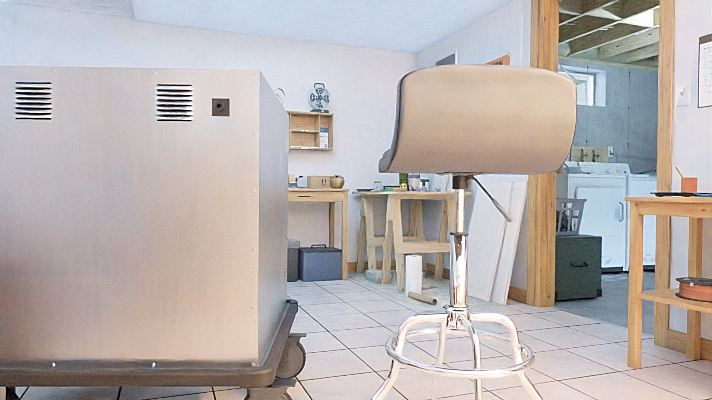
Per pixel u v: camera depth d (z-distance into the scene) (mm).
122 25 3965
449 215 4017
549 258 3260
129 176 1315
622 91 5746
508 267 3329
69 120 1309
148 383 1269
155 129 1316
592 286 3505
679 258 2366
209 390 1843
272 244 1614
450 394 1828
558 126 1194
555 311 3153
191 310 1324
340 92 4590
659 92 2448
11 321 1312
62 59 3827
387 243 3988
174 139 1317
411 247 3831
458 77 1166
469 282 3630
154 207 1318
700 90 2269
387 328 2720
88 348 1318
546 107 1185
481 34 3865
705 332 2251
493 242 3485
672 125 2397
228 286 1326
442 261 4199
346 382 1935
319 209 4539
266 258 1480
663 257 2424
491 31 3746
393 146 1209
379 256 4747
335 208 4591
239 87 1320
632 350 2123
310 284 4001
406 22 3968
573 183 4486
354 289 3810
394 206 3868
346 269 4206
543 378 1996
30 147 1308
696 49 2295
